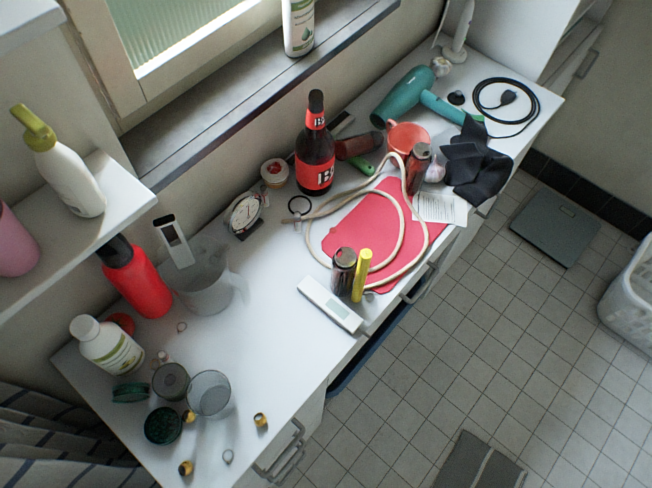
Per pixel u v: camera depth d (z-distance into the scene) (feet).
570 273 6.538
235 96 2.985
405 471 5.271
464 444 5.379
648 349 5.911
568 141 6.522
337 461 5.301
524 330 6.117
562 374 5.857
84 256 2.048
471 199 3.591
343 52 3.556
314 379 2.948
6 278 1.955
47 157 1.792
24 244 1.876
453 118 3.942
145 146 2.768
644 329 6.165
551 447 5.445
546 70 4.773
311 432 5.018
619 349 6.039
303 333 3.088
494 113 4.093
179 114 2.897
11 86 1.804
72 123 2.108
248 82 3.049
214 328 3.084
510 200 7.097
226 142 3.090
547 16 3.841
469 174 3.687
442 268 5.436
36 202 2.136
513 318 6.190
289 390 2.911
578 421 5.599
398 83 3.924
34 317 2.675
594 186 6.695
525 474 5.270
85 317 2.358
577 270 6.565
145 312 2.980
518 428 5.532
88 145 2.248
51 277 1.970
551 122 6.502
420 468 5.291
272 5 3.065
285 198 3.593
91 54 2.290
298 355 3.017
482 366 5.870
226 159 3.207
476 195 3.618
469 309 6.230
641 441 5.510
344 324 3.065
